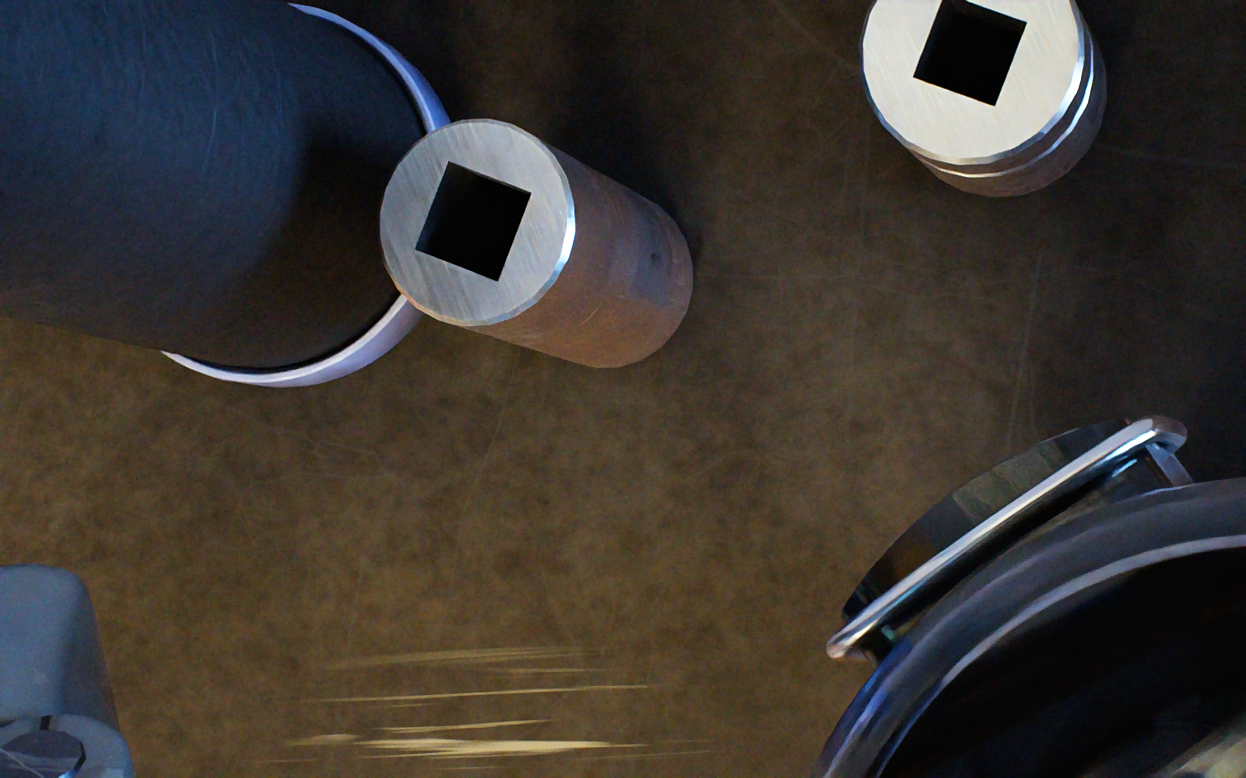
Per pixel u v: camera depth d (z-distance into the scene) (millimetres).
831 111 484
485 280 418
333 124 443
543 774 487
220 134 402
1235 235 466
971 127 441
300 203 434
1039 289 473
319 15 493
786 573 480
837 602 478
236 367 494
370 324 489
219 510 505
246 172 413
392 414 498
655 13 492
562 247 416
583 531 489
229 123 404
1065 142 454
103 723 249
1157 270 469
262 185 420
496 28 499
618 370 489
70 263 386
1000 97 440
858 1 484
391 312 486
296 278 448
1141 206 470
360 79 465
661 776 483
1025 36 440
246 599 502
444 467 495
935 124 442
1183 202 469
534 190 418
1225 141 468
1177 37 471
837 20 485
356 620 497
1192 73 470
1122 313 470
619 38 494
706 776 481
